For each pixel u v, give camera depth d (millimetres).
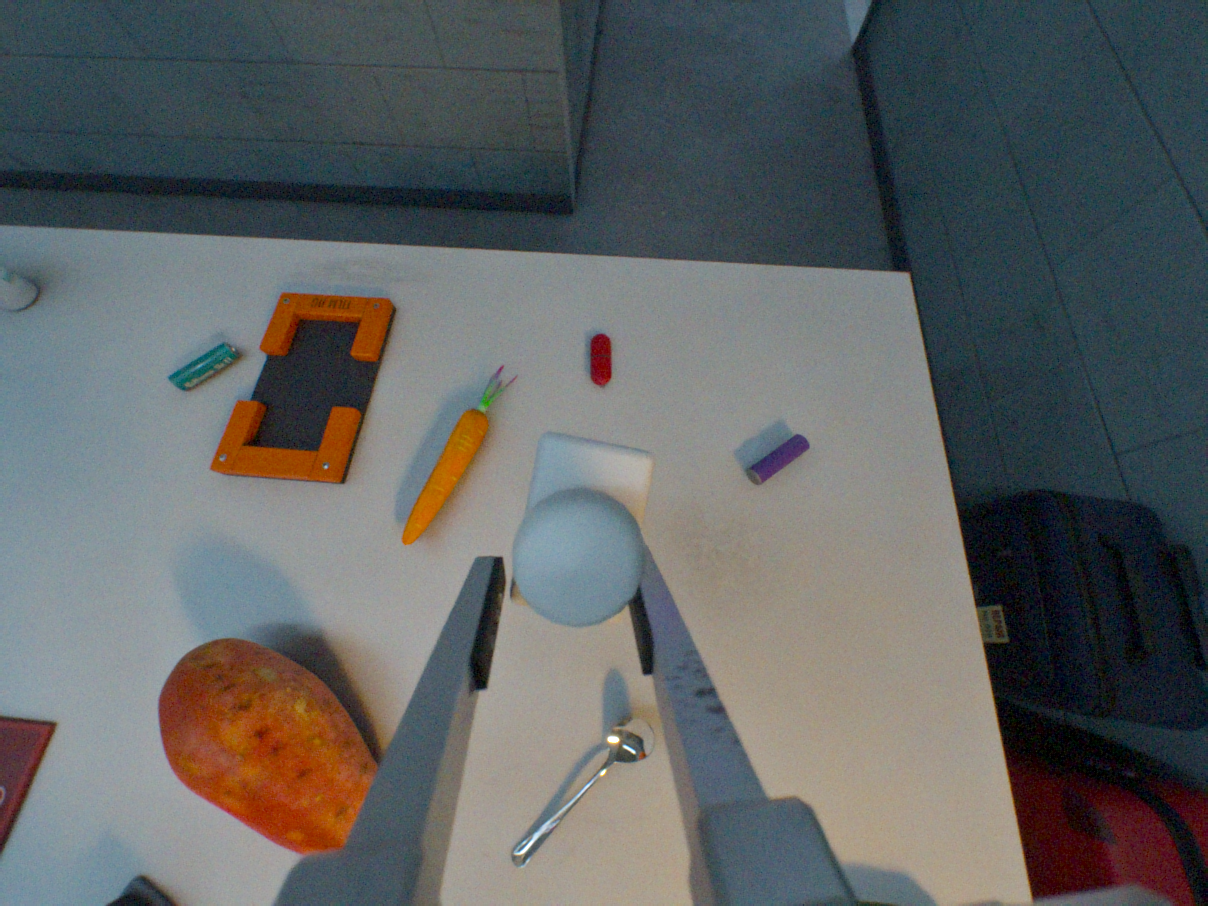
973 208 1176
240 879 309
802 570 378
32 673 356
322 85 1272
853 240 1560
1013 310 1030
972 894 301
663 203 1632
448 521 396
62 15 1155
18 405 442
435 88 1257
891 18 1646
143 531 396
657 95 1845
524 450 419
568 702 345
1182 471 697
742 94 1841
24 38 1213
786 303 474
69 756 336
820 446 417
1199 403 682
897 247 1496
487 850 313
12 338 471
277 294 487
